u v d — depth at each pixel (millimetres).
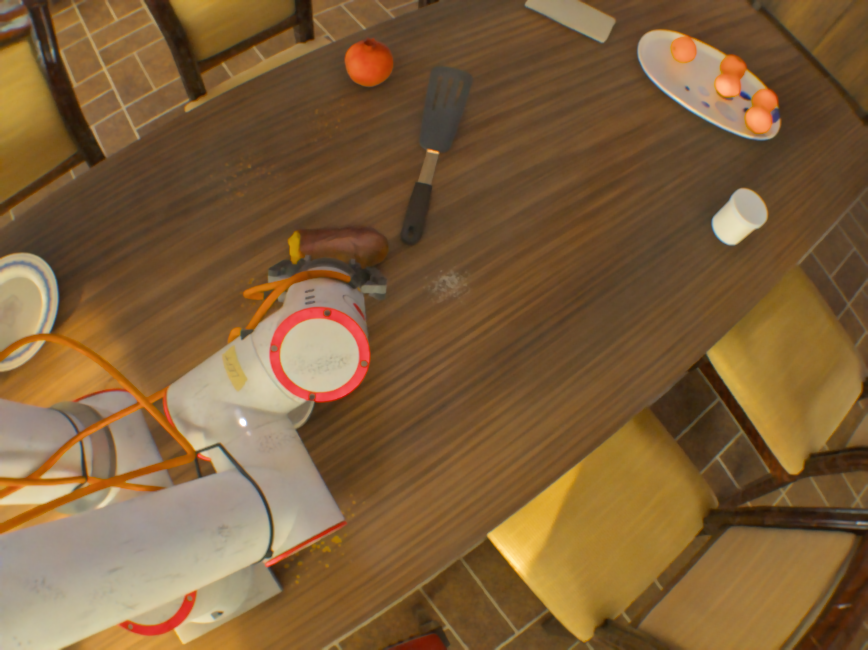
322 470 760
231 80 1302
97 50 1876
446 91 991
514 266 890
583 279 897
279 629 684
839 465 1032
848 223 2012
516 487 781
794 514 843
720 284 927
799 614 659
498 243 900
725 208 922
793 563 748
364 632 1364
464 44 1038
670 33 1111
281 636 681
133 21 1940
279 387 457
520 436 805
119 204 852
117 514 319
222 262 840
